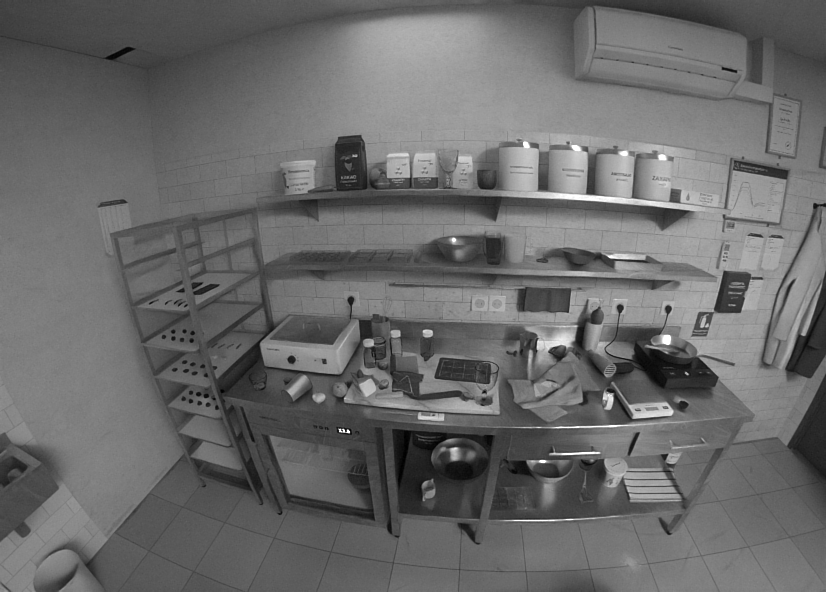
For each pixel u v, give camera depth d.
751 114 1.131
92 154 1.272
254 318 1.957
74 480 1.143
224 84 1.496
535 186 1.298
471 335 1.749
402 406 1.226
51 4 0.673
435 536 1.512
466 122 1.423
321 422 1.260
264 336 1.842
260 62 1.436
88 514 1.175
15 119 0.854
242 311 1.754
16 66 0.797
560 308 1.595
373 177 1.441
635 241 1.472
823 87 0.968
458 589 1.224
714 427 1.008
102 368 1.404
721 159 1.245
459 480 1.473
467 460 1.708
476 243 1.533
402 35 1.318
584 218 1.482
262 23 1.287
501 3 1.199
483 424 1.135
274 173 1.633
